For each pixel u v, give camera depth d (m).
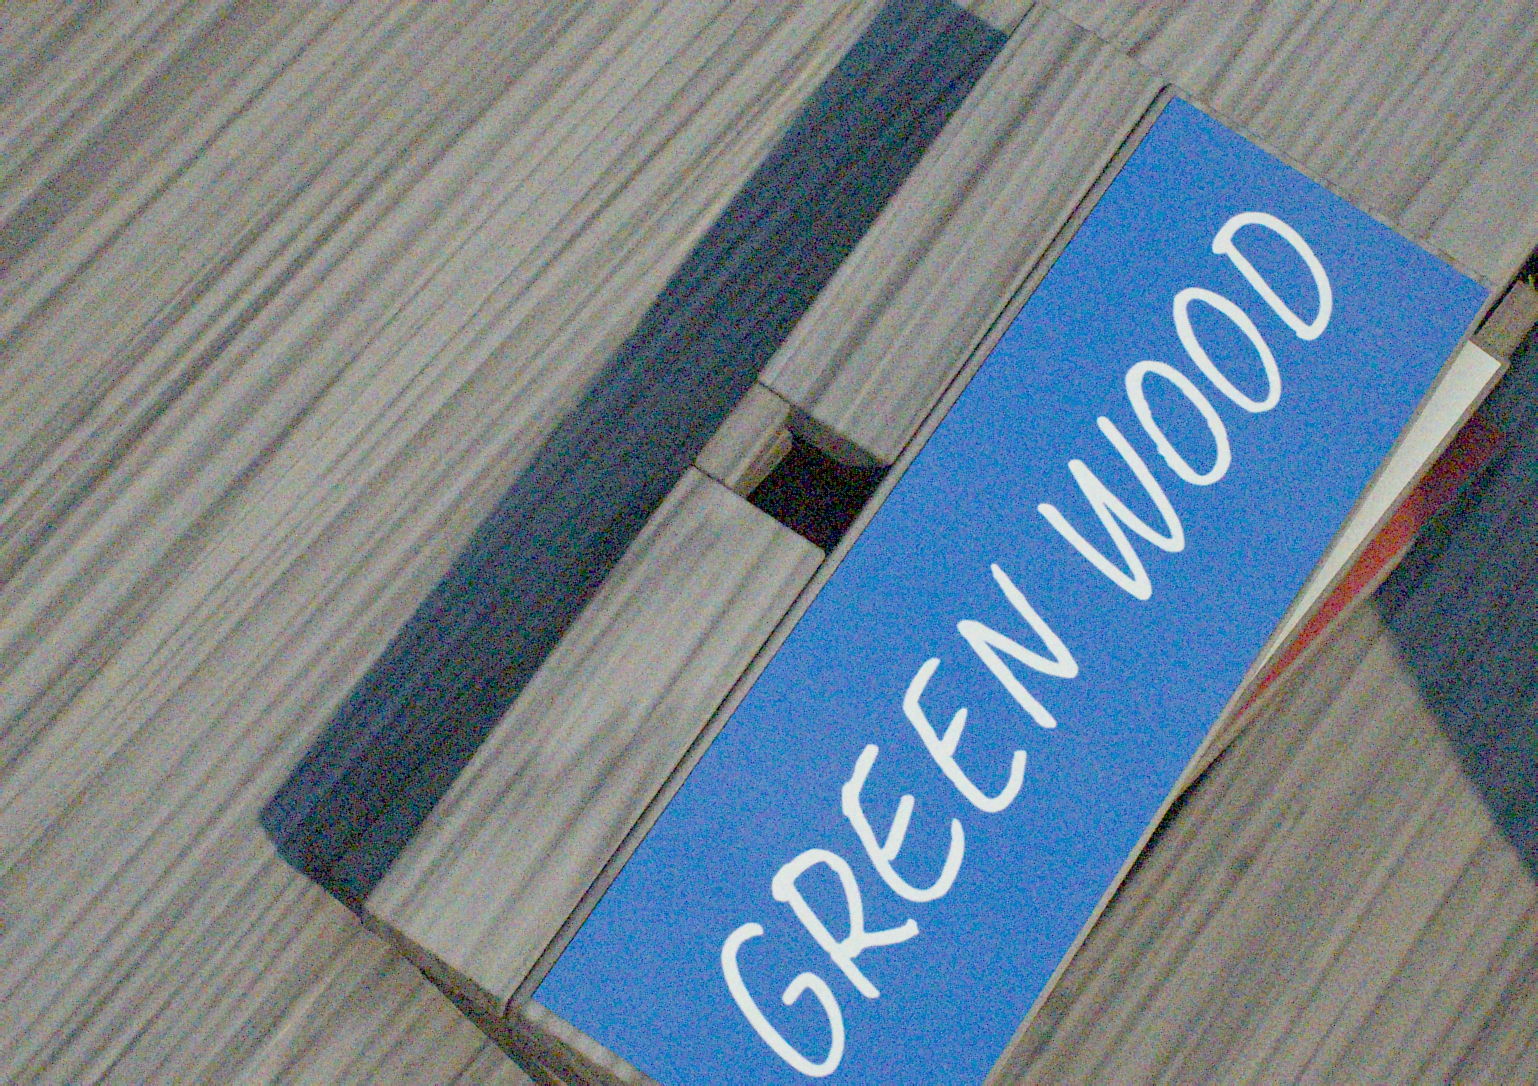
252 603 0.444
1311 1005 0.442
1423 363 0.452
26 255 0.458
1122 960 0.441
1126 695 0.428
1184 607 0.434
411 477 0.454
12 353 0.453
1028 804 0.421
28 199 0.462
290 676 0.441
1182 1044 0.438
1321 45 0.498
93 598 0.441
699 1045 0.404
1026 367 0.444
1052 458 0.439
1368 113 0.494
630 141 0.477
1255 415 0.446
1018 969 0.413
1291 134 0.491
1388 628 0.464
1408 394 0.450
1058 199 0.454
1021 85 0.460
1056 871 0.418
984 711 0.425
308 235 0.465
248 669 0.440
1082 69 0.463
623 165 0.475
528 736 0.416
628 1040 0.403
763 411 0.437
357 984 0.427
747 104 0.482
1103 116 0.460
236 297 0.460
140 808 0.432
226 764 0.435
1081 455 0.440
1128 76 0.463
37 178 0.463
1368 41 0.499
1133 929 0.443
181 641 0.441
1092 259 0.451
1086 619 0.432
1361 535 0.450
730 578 0.428
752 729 0.420
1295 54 0.497
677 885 0.411
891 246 0.448
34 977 0.422
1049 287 0.449
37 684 0.436
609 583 0.425
